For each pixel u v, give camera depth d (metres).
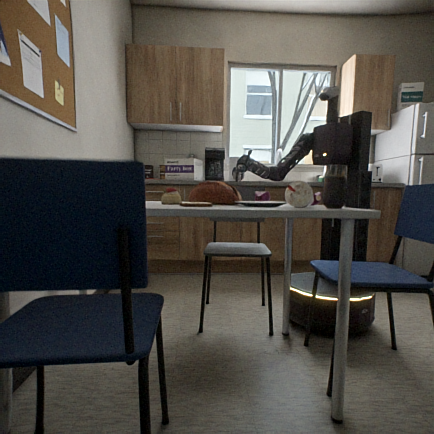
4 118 1.152
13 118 1.205
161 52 2.965
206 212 0.924
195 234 2.906
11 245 0.551
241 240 2.939
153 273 2.985
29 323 0.773
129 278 0.582
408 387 1.292
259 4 3.164
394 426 1.079
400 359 1.508
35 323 0.774
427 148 2.824
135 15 3.218
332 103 1.758
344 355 1.054
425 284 1.180
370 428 1.063
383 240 3.022
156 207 0.956
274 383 1.299
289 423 1.074
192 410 1.131
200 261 3.003
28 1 1.322
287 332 1.733
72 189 0.536
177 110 3.029
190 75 3.003
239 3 3.152
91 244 0.566
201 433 1.024
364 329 1.735
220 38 3.291
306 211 0.942
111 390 1.239
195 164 2.872
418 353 1.570
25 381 1.295
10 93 1.169
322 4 3.159
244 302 2.245
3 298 0.971
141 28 3.234
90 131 2.035
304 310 1.760
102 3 2.280
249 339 1.682
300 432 1.035
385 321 1.960
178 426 1.053
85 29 1.943
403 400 1.211
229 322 1.895
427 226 1.284
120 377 1.326
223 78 3.024
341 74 3.380
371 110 3.142
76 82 1.804
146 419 0.641
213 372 1.371
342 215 0.950
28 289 0.576
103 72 2.297
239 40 3.304
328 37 3.356
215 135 3.388
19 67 1.229
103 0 2.305
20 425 1.068
